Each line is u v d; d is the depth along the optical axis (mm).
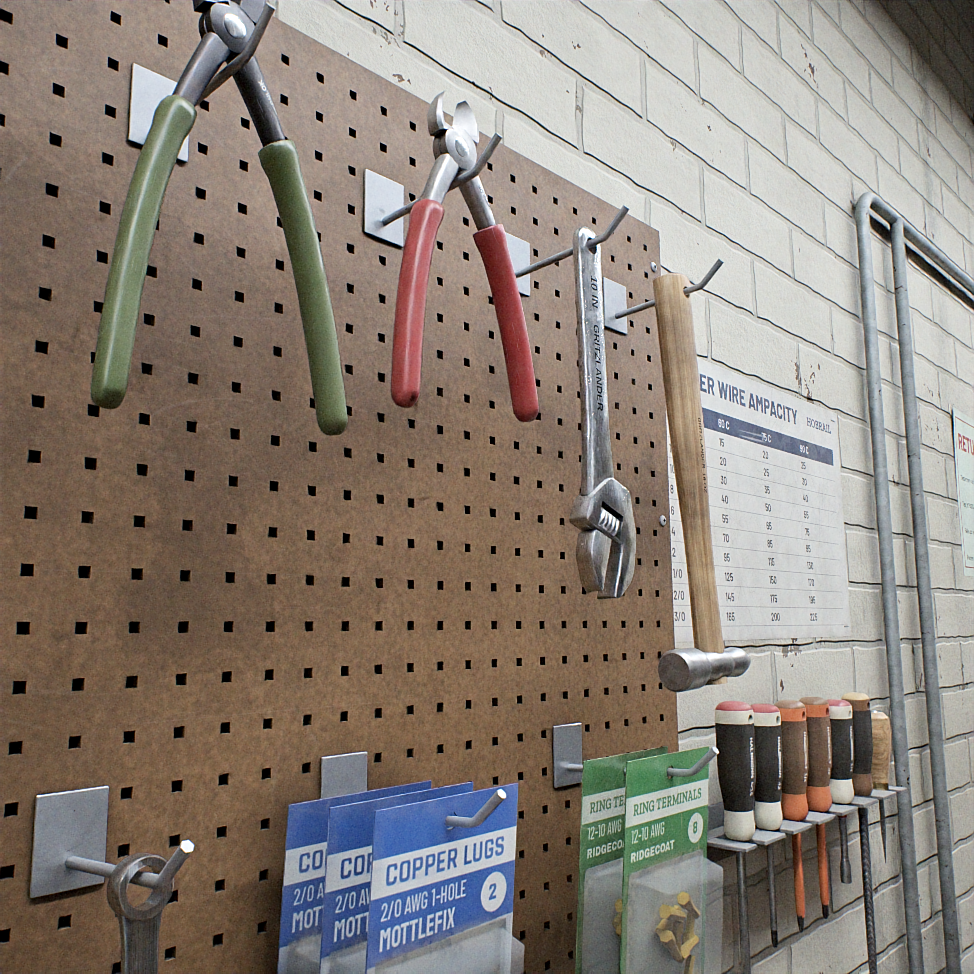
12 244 419
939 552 1420
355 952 456
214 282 494
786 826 858
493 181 676
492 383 651
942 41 1755
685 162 957
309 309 452
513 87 755
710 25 1034
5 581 401
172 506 463
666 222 915
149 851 435
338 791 515
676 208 933
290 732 499
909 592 1305
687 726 844
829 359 1182
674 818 611
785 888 947
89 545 430
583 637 696
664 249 906
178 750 451
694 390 714
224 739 470
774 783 842
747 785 802
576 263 627
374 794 512
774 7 1174
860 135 1360
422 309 501
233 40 433
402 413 585
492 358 654
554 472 692
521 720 636
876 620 1204
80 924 409
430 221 513
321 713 515
